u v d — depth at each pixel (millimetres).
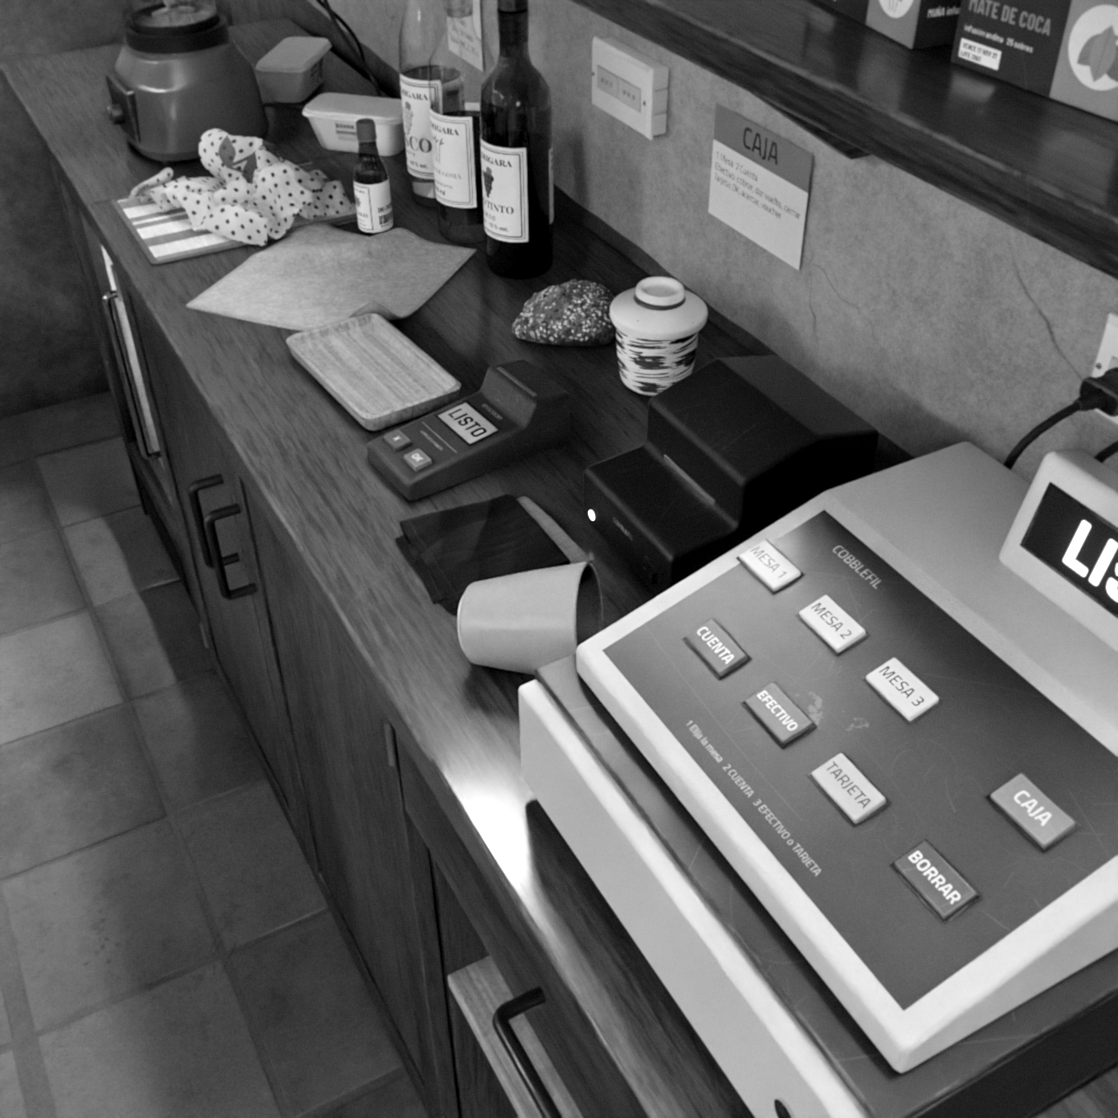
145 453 1842
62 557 2470
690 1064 687
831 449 956
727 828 652
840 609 722
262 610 1416
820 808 645
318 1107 1603
